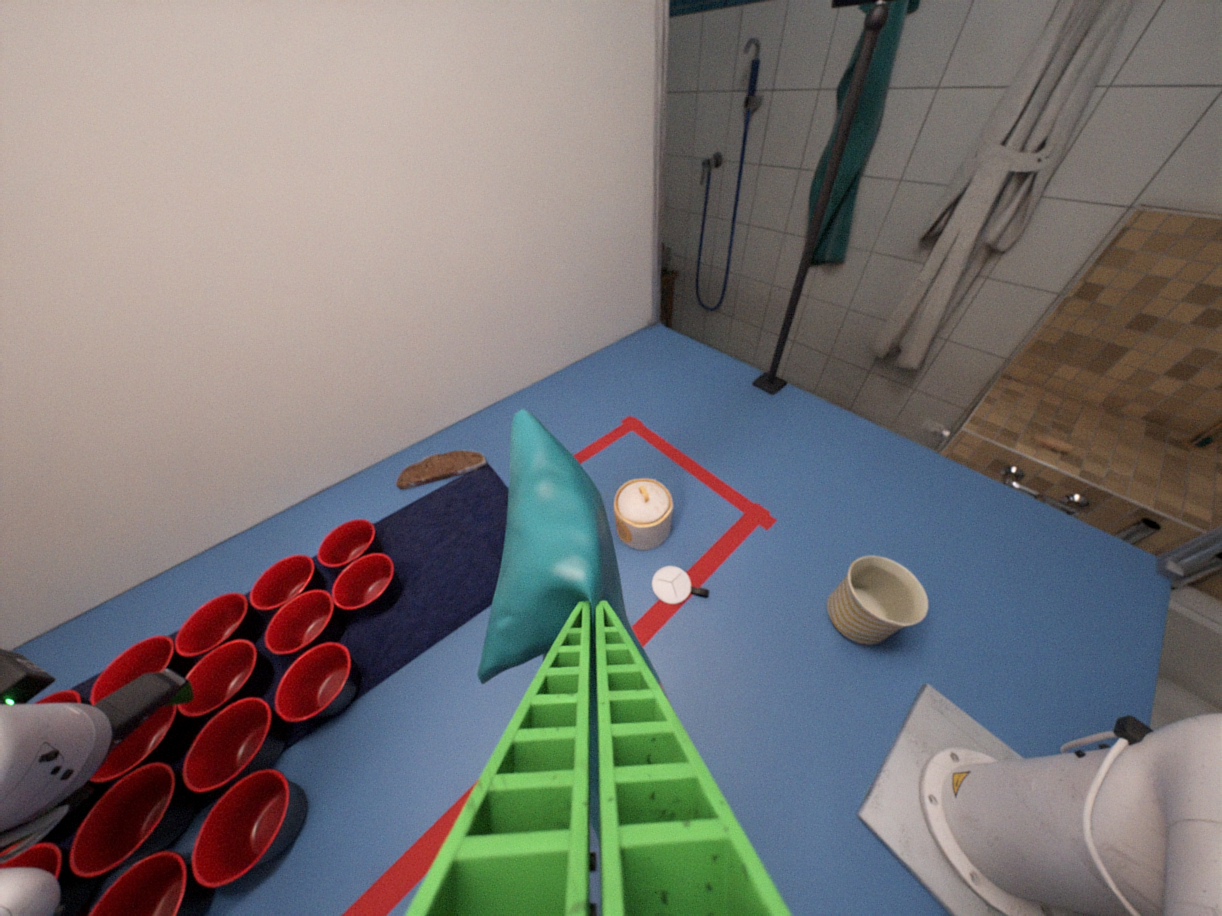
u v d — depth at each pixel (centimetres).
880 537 61.9
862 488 69.0
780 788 41.4
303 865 39.2
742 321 218.3
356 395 71.2
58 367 46.2
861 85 52.8
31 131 37.4
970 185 111.1
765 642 51.9
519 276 80.5
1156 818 23.0
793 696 47.3
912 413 172.4
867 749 43.2
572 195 78.9
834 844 38.2
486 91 60.3
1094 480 103.0
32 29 34.8
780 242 179.0
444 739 46.2
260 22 43.0
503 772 7.2
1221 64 83.3
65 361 46.3
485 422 88.4
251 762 41.0
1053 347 124.6
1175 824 20.3
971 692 46.4
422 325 72.5
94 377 48.6
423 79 54.7
